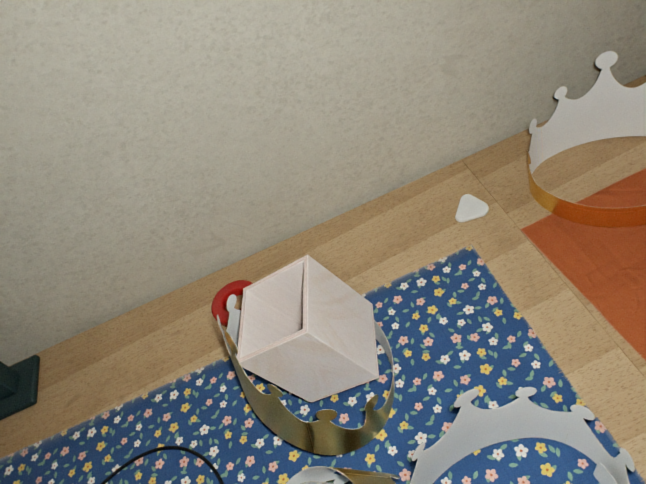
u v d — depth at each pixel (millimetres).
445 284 595
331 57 569
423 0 557
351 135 644
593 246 571
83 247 638
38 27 470
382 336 539
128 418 608
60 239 621
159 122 561
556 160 660
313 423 444
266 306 533
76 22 476
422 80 622
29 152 542
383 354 564
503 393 503
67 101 519
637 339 499
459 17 582
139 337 680
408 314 585
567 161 654
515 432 460
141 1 480
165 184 613
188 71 534
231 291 667
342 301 500
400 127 657
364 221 690
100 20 480
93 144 556
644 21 660
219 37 521
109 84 520
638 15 651
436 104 650
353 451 511
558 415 429
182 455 560
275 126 605
